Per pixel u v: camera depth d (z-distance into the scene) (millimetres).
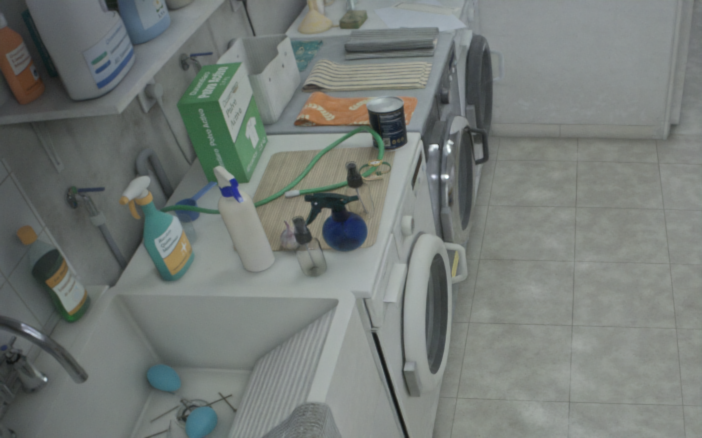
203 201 1662
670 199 2894
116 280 1586
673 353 2353
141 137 1643
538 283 2597
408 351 1726
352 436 1379
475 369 2343
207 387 1577
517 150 3168
